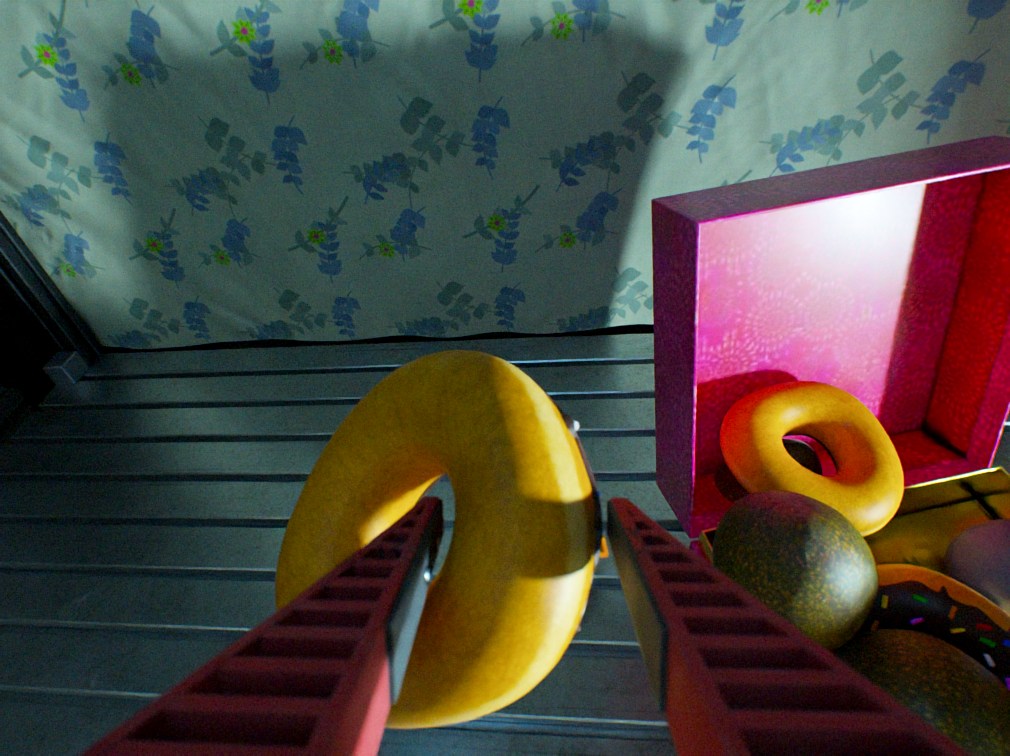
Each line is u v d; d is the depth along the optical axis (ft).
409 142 1.657
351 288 2.041
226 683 0.263
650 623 0.318
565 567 0.414
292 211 1.844
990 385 1.186
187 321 2.219
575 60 1.491
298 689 0.261
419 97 1.577
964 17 1.365
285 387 2.048
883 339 1.257
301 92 1.601
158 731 0.233
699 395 1.263
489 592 0.403
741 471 1.137
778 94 1.488
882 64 1.437
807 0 1.346
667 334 1.108
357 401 1.977
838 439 1.159
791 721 0.224
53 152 1.779
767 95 1.492
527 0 1.397
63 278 2.128
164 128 1.711
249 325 2.226
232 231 1.933
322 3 1.443
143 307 2.175
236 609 1.453
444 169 1.716
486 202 1.783
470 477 0.446
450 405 0.480
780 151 1.587
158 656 1.387
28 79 1.637
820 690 0.246
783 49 1.418
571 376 1.919
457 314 2.072
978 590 1.027
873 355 1.274
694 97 1.525
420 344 2.134
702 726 0.236
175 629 1.448
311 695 0.261
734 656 0.274
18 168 1.813
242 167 1.754
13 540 1.693
